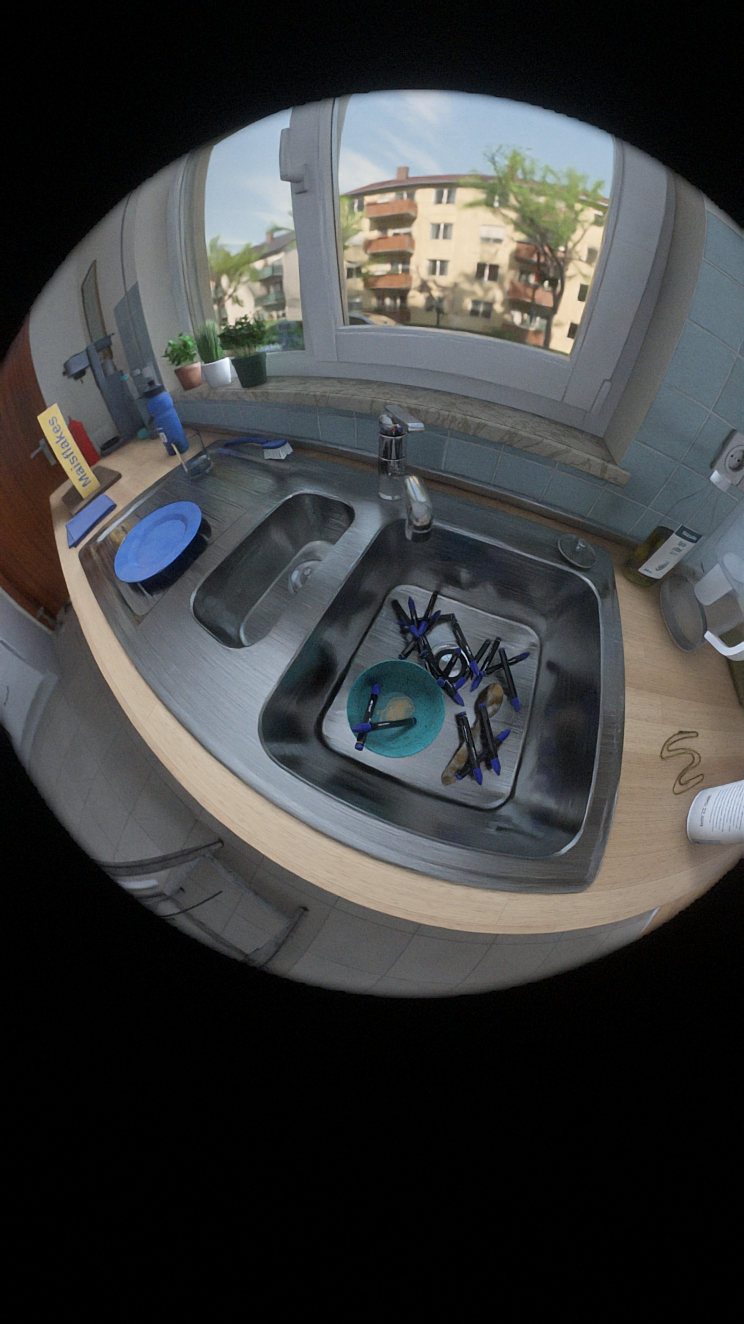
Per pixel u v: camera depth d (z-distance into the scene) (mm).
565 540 400
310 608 293
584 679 281
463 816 220
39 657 469
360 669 413
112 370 471
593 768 180
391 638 457
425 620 447
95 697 646
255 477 481
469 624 486
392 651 441
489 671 403
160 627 241
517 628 484
